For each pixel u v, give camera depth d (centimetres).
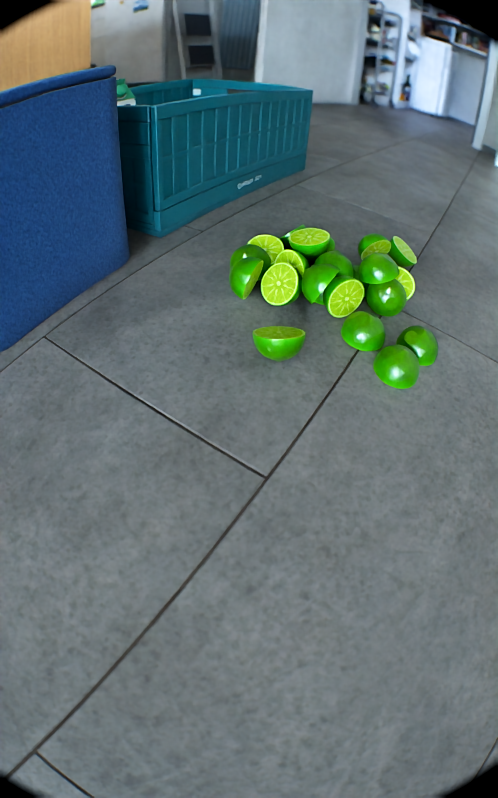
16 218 33.2
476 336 46.6
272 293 46.3
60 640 23.1
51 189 35.0
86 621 24.4
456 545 29.0
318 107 169.1
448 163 115.4
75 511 29.9
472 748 16.9
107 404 36.9
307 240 46.8
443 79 218.5
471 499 31.7
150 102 73.5
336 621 25.4
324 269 42.1
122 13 156.9
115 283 49.4
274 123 64.0
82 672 21.8
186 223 60.1
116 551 28.1
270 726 20.2
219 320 45.0
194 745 19.0
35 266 38.8
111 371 39.6
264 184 72.7
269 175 72.3
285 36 129.2
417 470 33.7
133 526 29.6
